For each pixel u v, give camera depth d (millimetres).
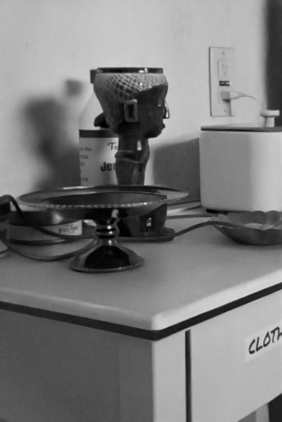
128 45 1093
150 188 810
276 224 874
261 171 1016
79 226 895
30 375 713
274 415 1489
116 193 801
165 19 1156
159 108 870
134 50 1104
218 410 685
